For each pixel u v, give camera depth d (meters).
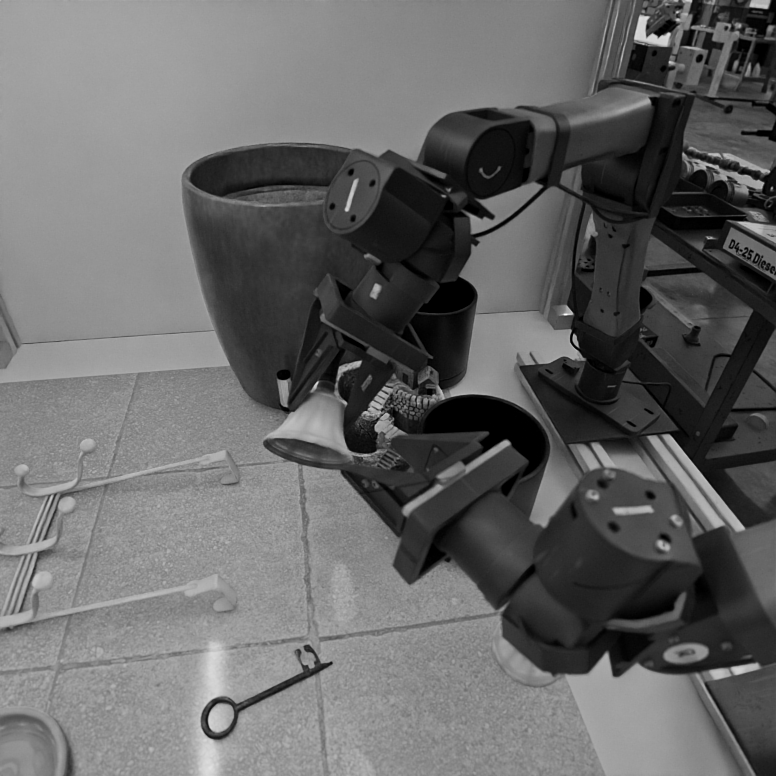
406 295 0.460
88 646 0.570
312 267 0.679
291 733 0.513
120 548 0.668
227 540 0.684
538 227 1.041
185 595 0.622
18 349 0.993
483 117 0.462
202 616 0.603
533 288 1.126
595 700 0.544
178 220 0.919
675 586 0.271
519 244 1.057
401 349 0.473
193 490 0.746
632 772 0.492
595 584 0.275
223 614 0.606
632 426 0.794
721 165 2.005
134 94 0.791
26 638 0.572
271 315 0.716
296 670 0.561
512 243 1.053
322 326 0.509
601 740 0.514
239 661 0.565
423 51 0.821
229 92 0.812
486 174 0.438
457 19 0.801
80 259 0.930
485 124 0.418
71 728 0.505
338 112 0.856
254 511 0.722
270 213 0.631
